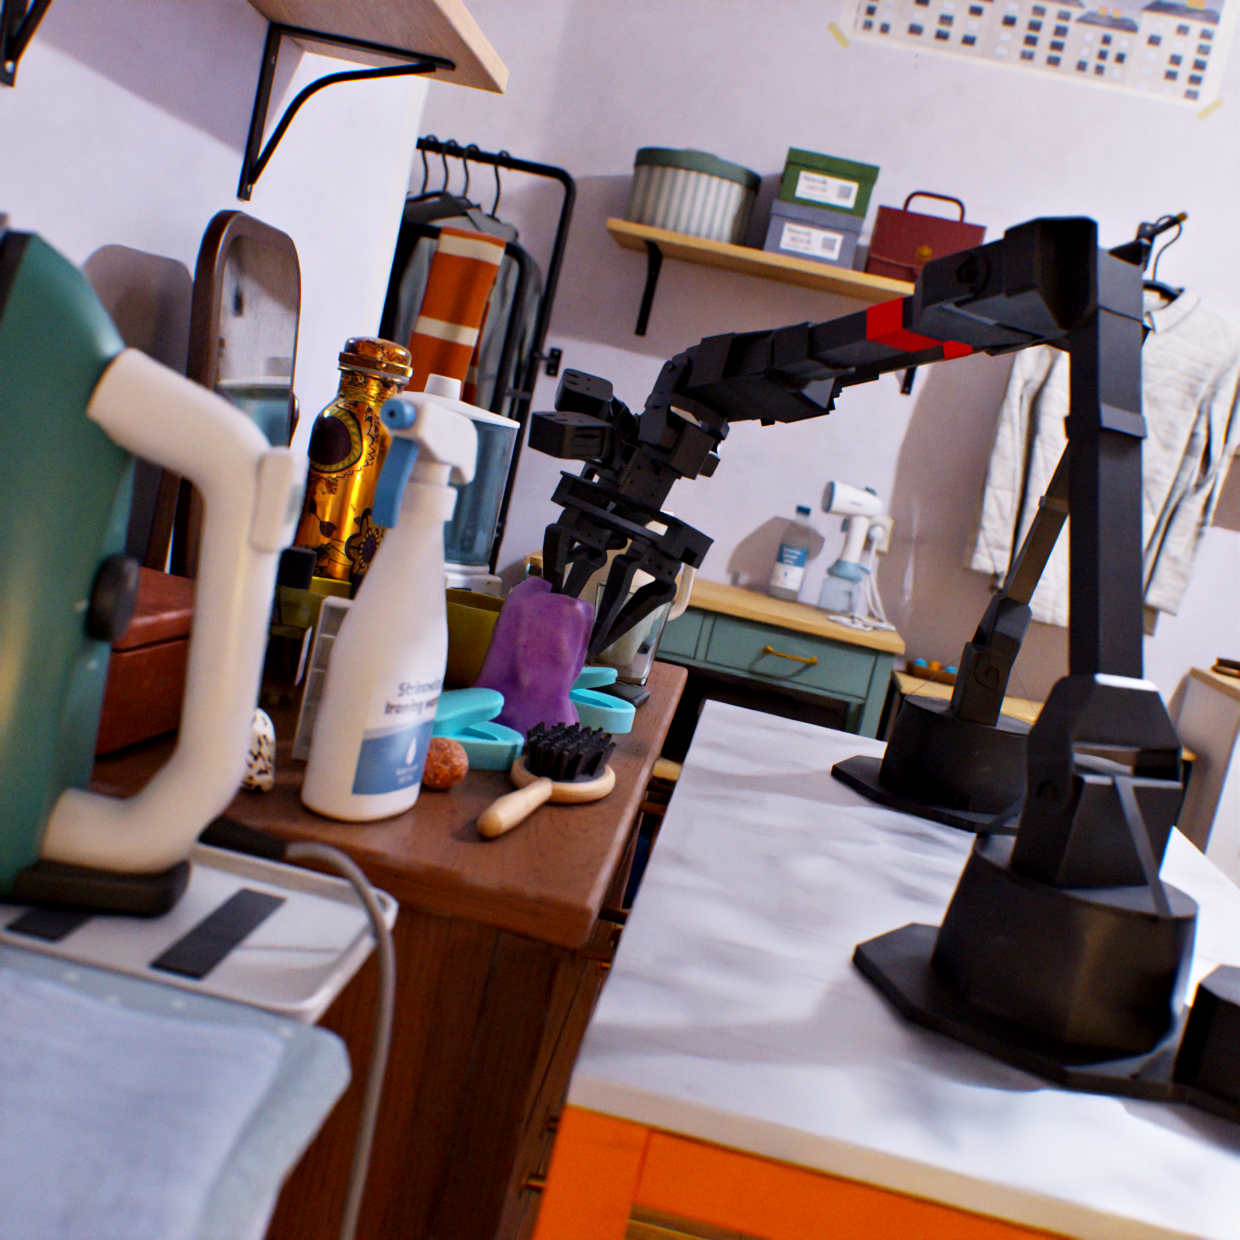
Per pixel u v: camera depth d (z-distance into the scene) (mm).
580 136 3560
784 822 1180
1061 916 803
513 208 3592
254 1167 464
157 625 890
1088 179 3464
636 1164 654
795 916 944
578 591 1207
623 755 1184
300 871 740
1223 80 3415
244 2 1267
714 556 3633
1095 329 866
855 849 1146
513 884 813
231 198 1337
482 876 814
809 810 1240
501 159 3295
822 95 3499
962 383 3537
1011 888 821
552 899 808
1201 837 3198
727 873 1005
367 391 1266
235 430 641
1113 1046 807
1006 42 3449
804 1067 712
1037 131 3463
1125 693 844
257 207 1403
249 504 641
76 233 1075
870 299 3492
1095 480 856
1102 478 856
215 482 640
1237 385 3276
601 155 3560
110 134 1091
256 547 644
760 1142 647
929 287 928
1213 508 3296
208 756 656
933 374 3541
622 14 3522
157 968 611
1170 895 853
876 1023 791
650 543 1125
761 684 3654
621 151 3555
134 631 863
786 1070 704
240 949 650
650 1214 2284
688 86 3525
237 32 1267
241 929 667
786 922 928
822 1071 713
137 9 1087
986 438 3545
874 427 3566
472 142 3585
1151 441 3316
